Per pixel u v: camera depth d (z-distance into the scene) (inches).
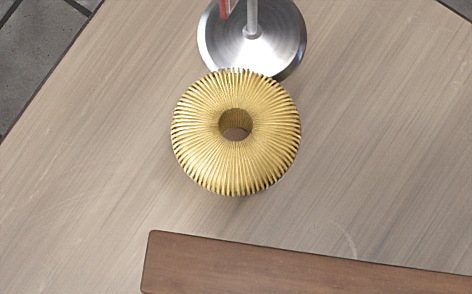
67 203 27.32
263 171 22.82
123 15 28.31
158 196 27.33
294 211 27.21
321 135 27.60
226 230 27.13
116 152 27.57
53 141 27.65
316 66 27.97
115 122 27.73
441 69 27.92
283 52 27.71
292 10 28.00
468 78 27.86
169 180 27.41
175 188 27.36
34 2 59.64
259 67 27.63
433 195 27.25
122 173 27.46
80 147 27.61
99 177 27.44
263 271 13.53
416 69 27.92
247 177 22.79
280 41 27.73
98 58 28.08
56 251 27.07
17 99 58.49
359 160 27.46
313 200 27.26
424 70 27.92
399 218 27.14
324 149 27.52
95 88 27.92
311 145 27.55
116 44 28.15
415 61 27.97
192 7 28.33
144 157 27.53
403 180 27.34
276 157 22.77
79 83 27.95
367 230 27.09
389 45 28.06
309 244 27.04
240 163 22.66
